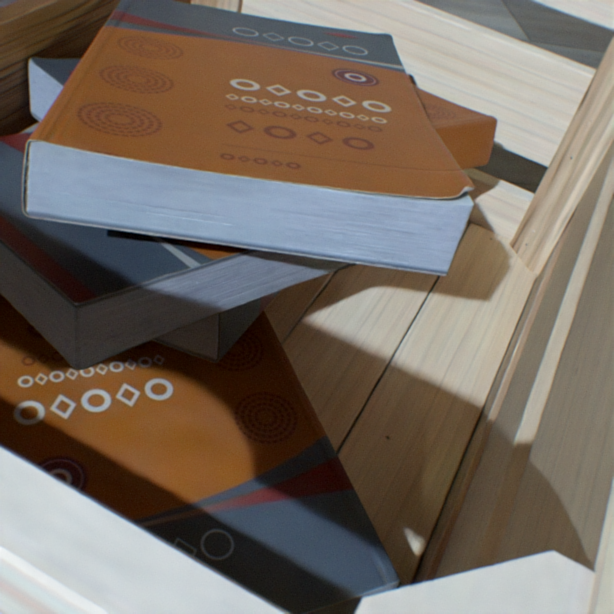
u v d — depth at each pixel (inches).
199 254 12.04
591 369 6.75
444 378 16.94
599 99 17.59
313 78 13.67
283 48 14.89
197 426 13.46
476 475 11.71
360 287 18.61
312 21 20.27
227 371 14.49
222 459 13.06
